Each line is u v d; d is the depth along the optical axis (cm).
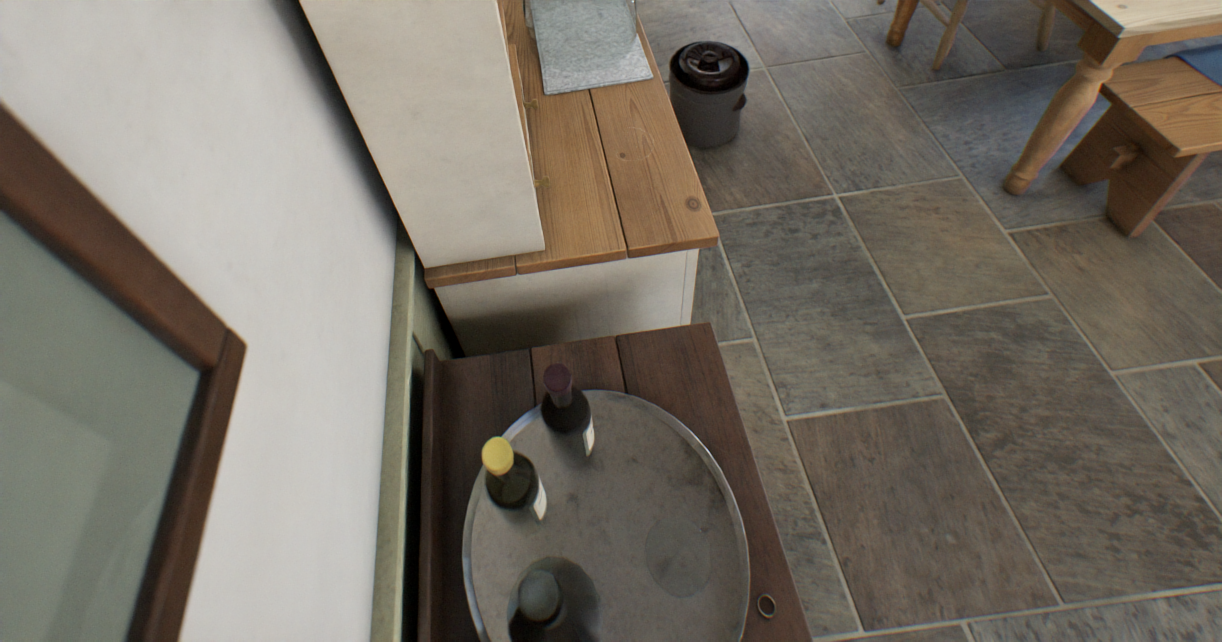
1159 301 171.0
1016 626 129.6
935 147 215.6
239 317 52.0
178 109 47.9
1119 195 184.7
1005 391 160.3
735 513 81.3
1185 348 162.1
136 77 43.5
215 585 43.4
